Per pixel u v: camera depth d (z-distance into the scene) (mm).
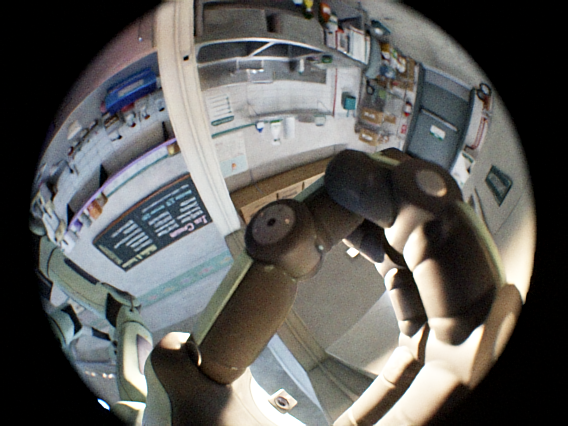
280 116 1136
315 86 1133
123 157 630
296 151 1679
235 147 1249
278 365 1618
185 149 524
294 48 617
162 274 1635
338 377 285
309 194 56
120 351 60
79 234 485
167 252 1500
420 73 728
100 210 590
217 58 507
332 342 1126
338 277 1589
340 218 51
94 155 388
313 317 1322
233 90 847
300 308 1395
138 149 696
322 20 343
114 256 937
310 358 526
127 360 53
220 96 829
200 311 2171
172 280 1829
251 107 995
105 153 473
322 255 61
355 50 450
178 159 1000
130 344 85
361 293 1432
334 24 358
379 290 1419
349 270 1631
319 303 1415
